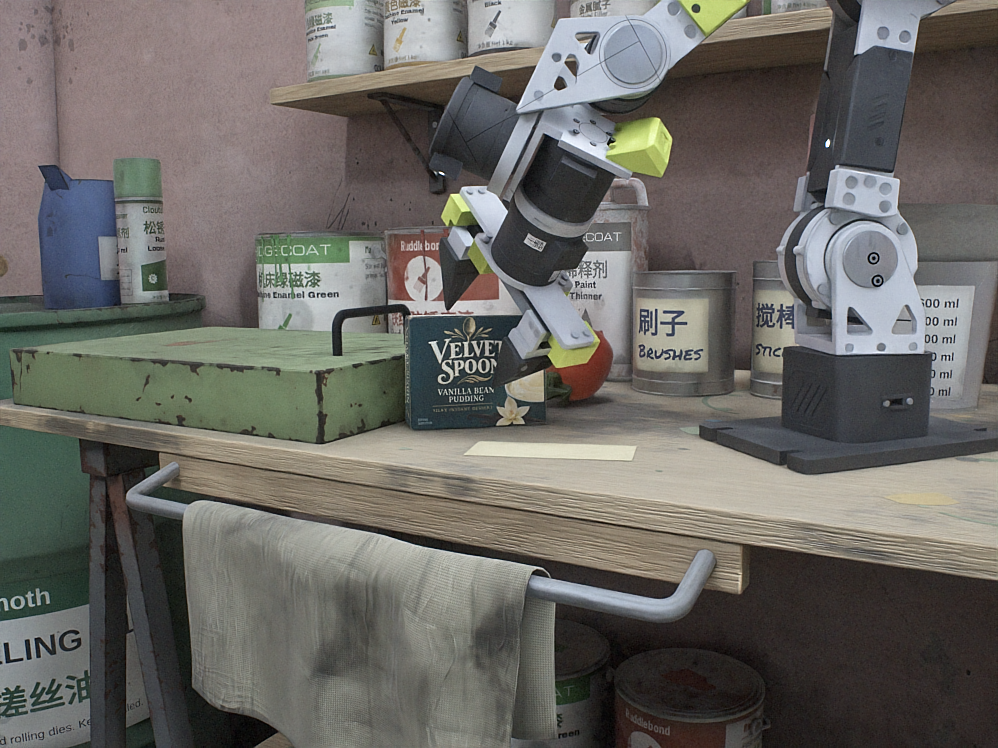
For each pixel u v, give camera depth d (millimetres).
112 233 1281
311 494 637
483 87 583
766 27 816
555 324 618
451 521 574
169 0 1447
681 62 933
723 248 1020
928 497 486
